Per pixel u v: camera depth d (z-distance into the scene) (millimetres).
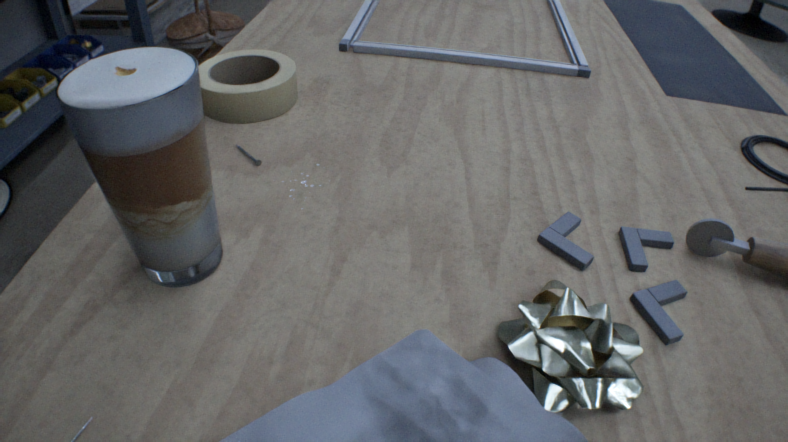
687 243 399
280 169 457
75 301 327
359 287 356
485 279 369
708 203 457
